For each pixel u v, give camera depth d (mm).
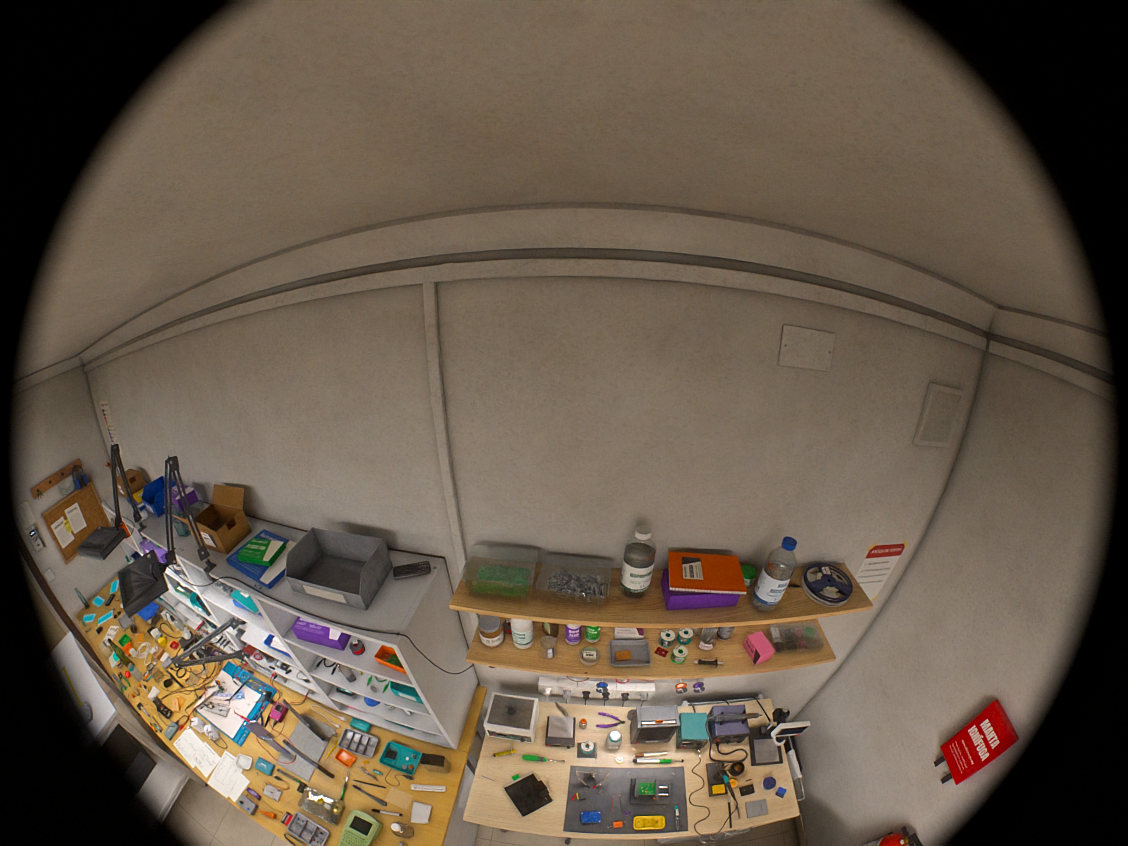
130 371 1015
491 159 379
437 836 728
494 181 473
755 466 886
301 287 808
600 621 868
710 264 708
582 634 1129
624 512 980
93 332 646
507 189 520
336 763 911
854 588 870
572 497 977
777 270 689
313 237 647
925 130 121
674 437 879
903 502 875
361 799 797
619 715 1278
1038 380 416
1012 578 461
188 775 704
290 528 1175
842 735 1022
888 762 674
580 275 735
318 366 900
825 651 937
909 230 356
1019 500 488
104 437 1311
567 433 905
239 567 897
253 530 1125
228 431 1046
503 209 633
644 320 777
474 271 748
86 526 1088
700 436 871
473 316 811
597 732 1204
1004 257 240
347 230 659
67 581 793
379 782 888
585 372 839
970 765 302
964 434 749
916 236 367
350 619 832
